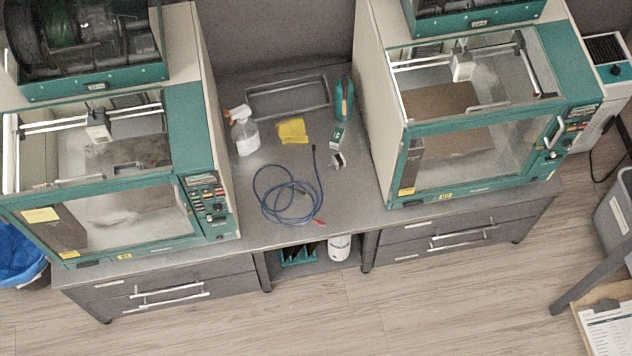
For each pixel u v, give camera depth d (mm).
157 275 2190
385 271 2696
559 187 2256
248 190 2254
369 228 2195
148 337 2580
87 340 2575
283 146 2328
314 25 2326
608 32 2750
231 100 2412
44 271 2547
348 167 2291
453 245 2417
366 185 2261
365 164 2296
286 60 2476
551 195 2264
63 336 2582
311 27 2333
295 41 2385
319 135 2347
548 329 2591
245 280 2421
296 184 2246
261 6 2184
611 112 2620
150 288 2291
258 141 2281
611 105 2563
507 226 2472
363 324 2601
